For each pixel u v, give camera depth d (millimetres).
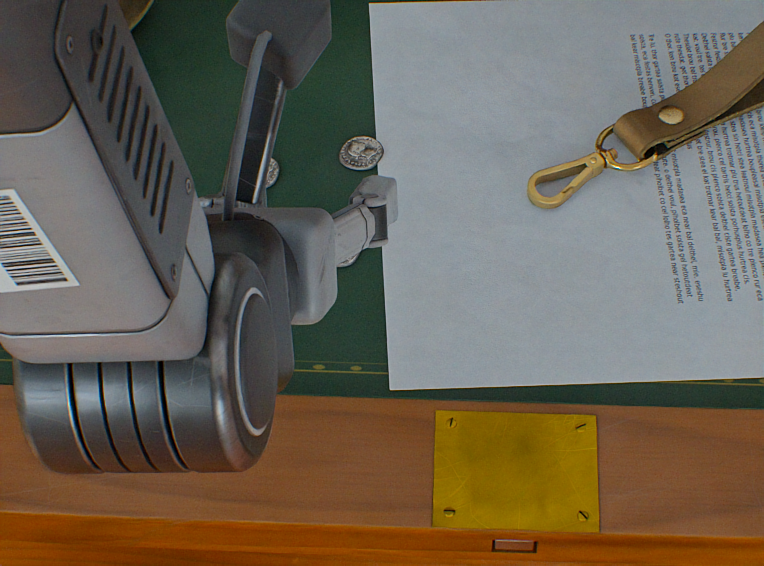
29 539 727
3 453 730
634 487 721
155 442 516
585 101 848
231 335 512
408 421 740
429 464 728
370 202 692
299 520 712
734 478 724
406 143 831
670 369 755
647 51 868
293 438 735
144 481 723
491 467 727
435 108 844
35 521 718
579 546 715
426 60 863
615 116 842
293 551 725
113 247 451
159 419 511
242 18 581
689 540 710
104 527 718
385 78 856
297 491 720
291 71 586
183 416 510
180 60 864
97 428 516
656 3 888
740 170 822
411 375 753
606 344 763
